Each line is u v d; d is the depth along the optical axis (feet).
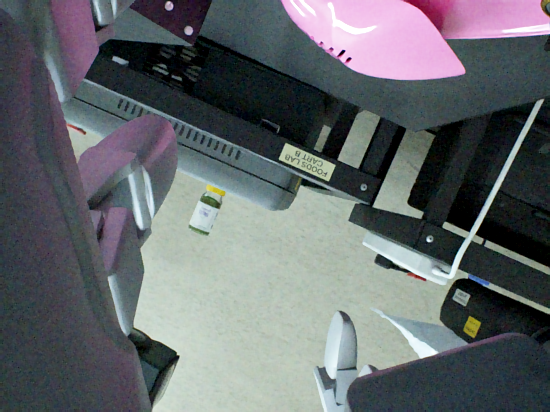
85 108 2.911
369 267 4.814
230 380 4.798
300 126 2.855
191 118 2.487
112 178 0.449
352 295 4.820
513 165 2.661
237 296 4.760
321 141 4.728
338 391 1.156
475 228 2.360
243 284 4.758
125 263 0.398
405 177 4.788
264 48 2.000
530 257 3.636
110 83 2.458
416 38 0.852
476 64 1.282
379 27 0.833
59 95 0.291
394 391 0.193
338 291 4.810
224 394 4.802
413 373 0.198
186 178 4.678
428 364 0.201
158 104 2.475
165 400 4.774
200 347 4.766
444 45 0.869
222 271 4.741
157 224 4.686
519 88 1.314
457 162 2.425
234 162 2.858
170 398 4.776
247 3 1.567
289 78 2.859
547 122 2.663
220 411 4.808
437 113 1.860
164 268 4.710
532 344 0.208
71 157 0.193
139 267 0.441
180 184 4.678
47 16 0.269
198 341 4.763
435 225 2.415
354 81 1.913
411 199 3.660
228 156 2.859
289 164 2.525
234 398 4.809
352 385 0.196
